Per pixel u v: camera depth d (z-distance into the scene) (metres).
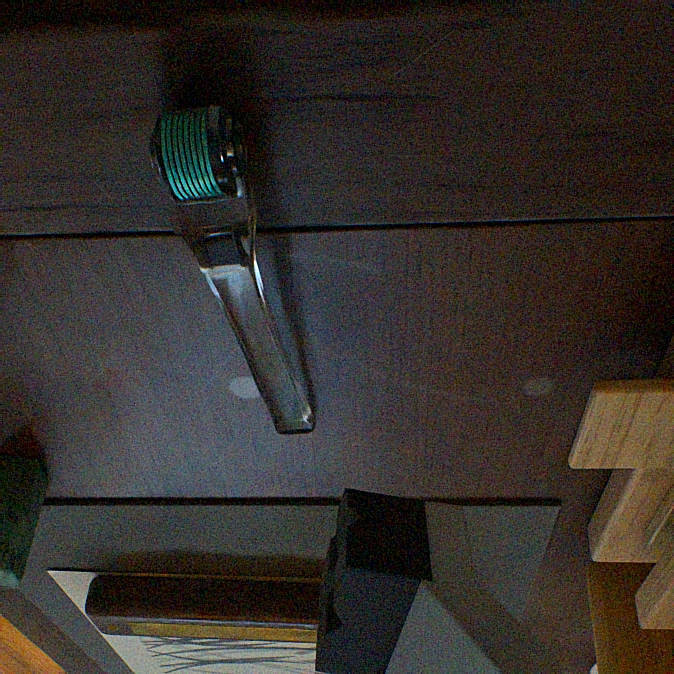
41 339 0.273
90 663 0.604
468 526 0.365
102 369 0.285
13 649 2.979
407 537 0.085
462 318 0.250
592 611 0.390
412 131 0.194
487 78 0.181
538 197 0.209
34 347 0.277
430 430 0.305
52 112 0.196
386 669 0.089
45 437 0.328
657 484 0.286
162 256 0.236
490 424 0.299
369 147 0.199
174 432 0.318
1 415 0.316
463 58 0.178
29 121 0.199
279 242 0.228
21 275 0.247
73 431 0.323
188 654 0.556
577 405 0.285
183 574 0.431
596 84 0.181
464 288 0.239
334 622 0.087
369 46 0.177
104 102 0.193
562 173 0.202
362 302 0.247
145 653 0.559
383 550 0.083
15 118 0.198
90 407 0.307
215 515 0.372
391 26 0.172
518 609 0.447
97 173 0.211
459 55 0.177
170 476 0.349
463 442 0.311
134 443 0.327
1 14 0.182
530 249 0.224
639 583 0.363
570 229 0.217
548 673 0.071
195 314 0.257
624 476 0.293
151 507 0.369
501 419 0.296
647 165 0.198
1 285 0.251
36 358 0.282
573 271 0.230
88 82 0.189
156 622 0.427
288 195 0.213
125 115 0.196
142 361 0.280
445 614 0.077
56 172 0.212
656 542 0.308
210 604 0.421
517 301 0.242
